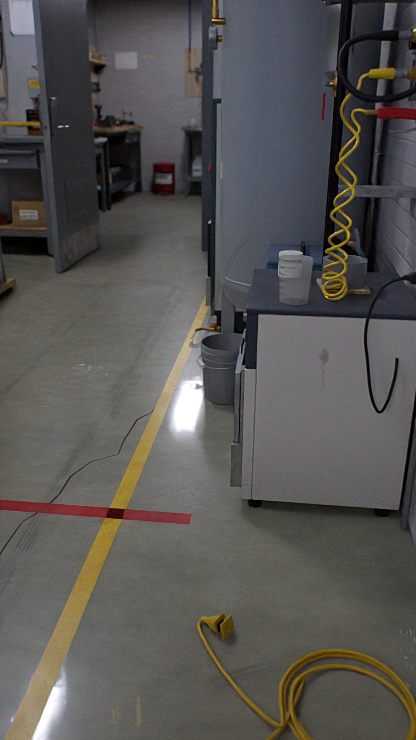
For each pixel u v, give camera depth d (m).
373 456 1.732
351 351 1.627
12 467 2.063
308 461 1.761
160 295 3.993
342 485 1.777
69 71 4.413
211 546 1.696
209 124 4.872
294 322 1.616
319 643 1.389
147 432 2.292
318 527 1.776
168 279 4.375
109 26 8.338
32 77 4.828
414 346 1.602
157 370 2.841
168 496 1.914
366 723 1.208
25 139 4.637
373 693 1.270
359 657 1.344
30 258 4.963
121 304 3.802
